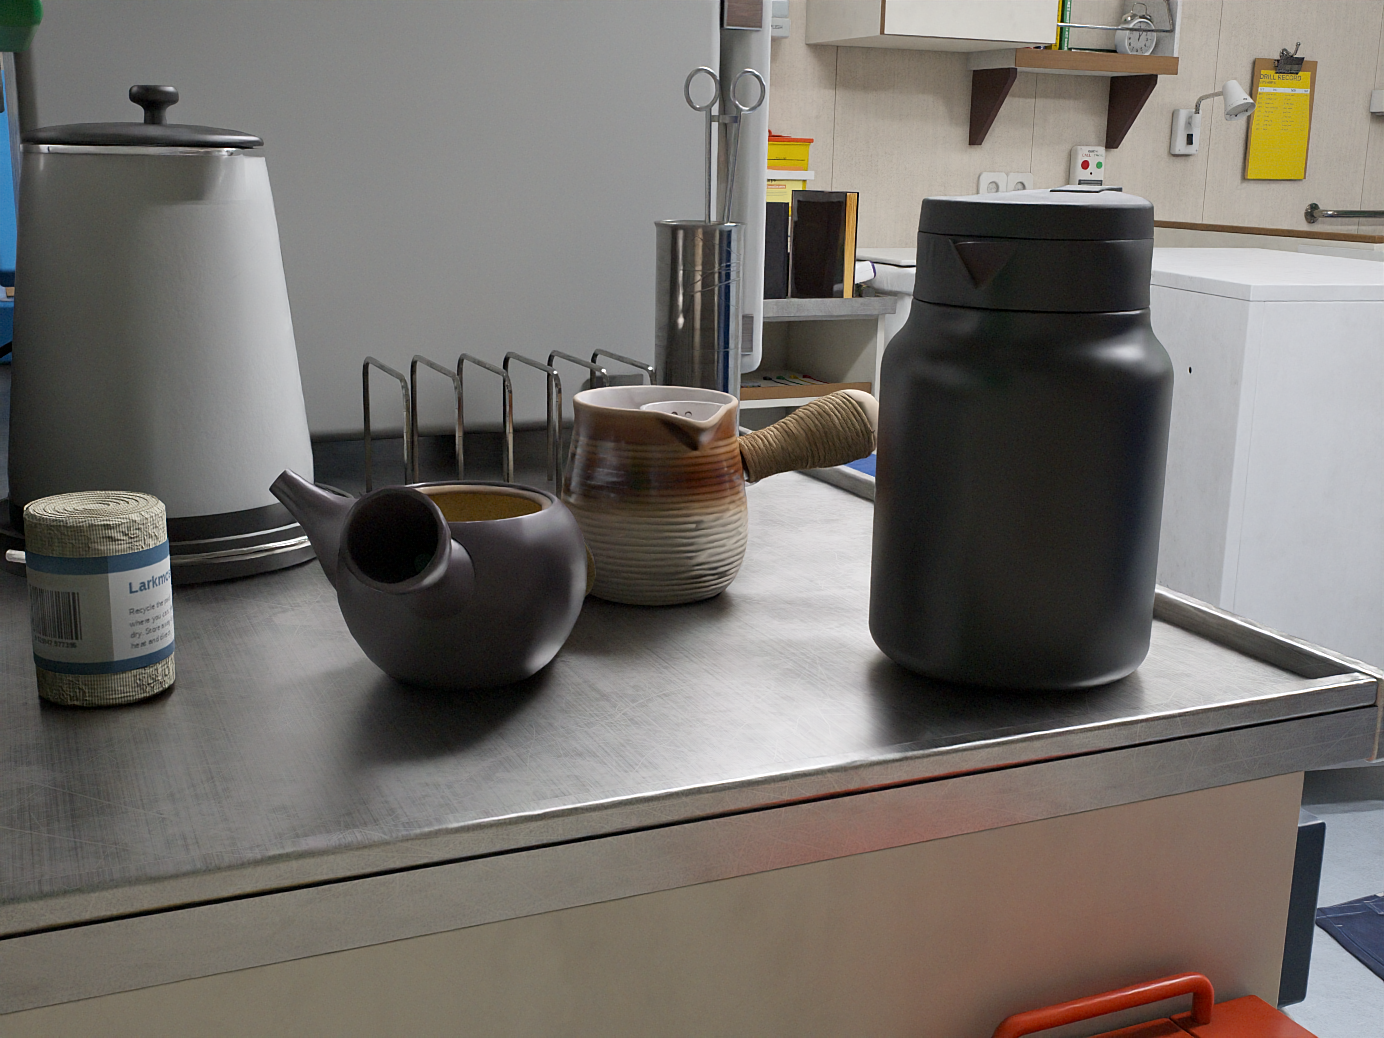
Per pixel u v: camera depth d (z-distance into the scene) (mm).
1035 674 617
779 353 3902
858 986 551
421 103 1007
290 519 815
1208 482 2577
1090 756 572
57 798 517
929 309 624
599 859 496
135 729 579
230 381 774
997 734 558
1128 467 607
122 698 600
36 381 765
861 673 658
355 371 1027
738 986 529
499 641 603
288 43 966
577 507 743
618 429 726
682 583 737
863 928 546
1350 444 2538
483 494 669
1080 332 597
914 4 3452
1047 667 616
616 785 536
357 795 524
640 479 724
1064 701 629
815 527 915
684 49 1072
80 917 432
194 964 448
